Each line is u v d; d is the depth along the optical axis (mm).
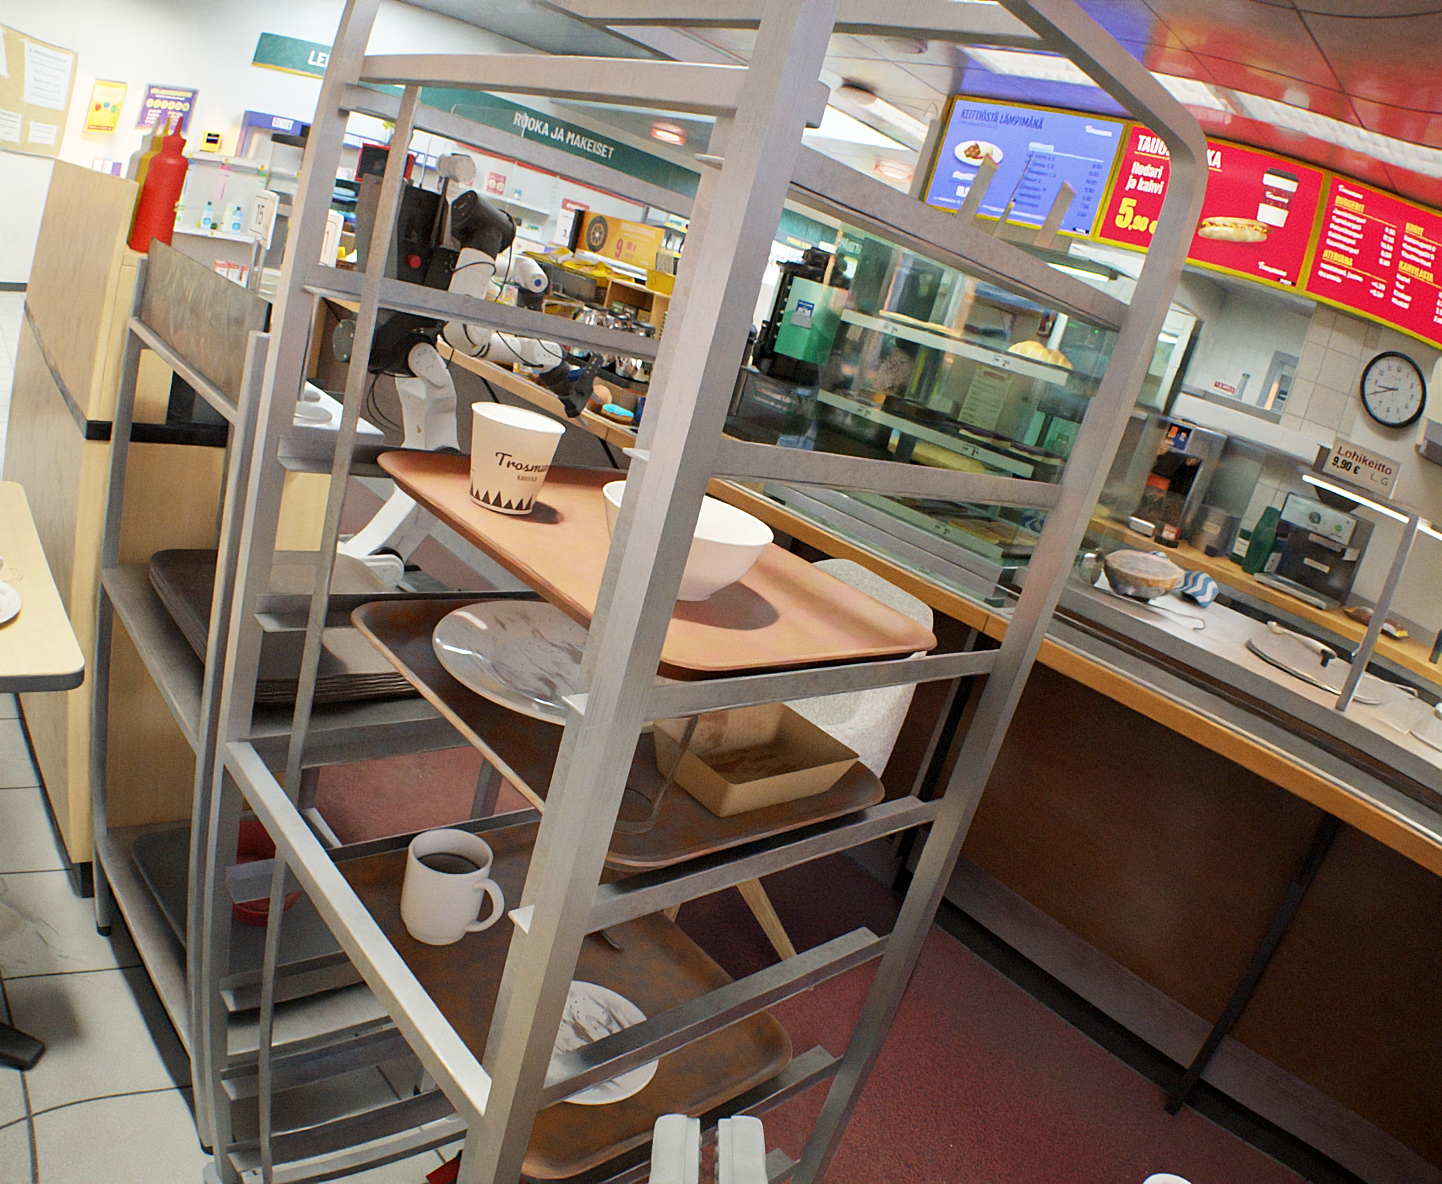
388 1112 1234
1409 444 3540
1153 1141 1896
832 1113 952
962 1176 1713
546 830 615
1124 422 761
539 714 784
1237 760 1712
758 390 3175
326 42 7996
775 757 868
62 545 1544
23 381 2033
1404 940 1681
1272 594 3427
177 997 1310
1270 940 1865
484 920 1008
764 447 529
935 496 662
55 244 1831
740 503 2545
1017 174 4633
